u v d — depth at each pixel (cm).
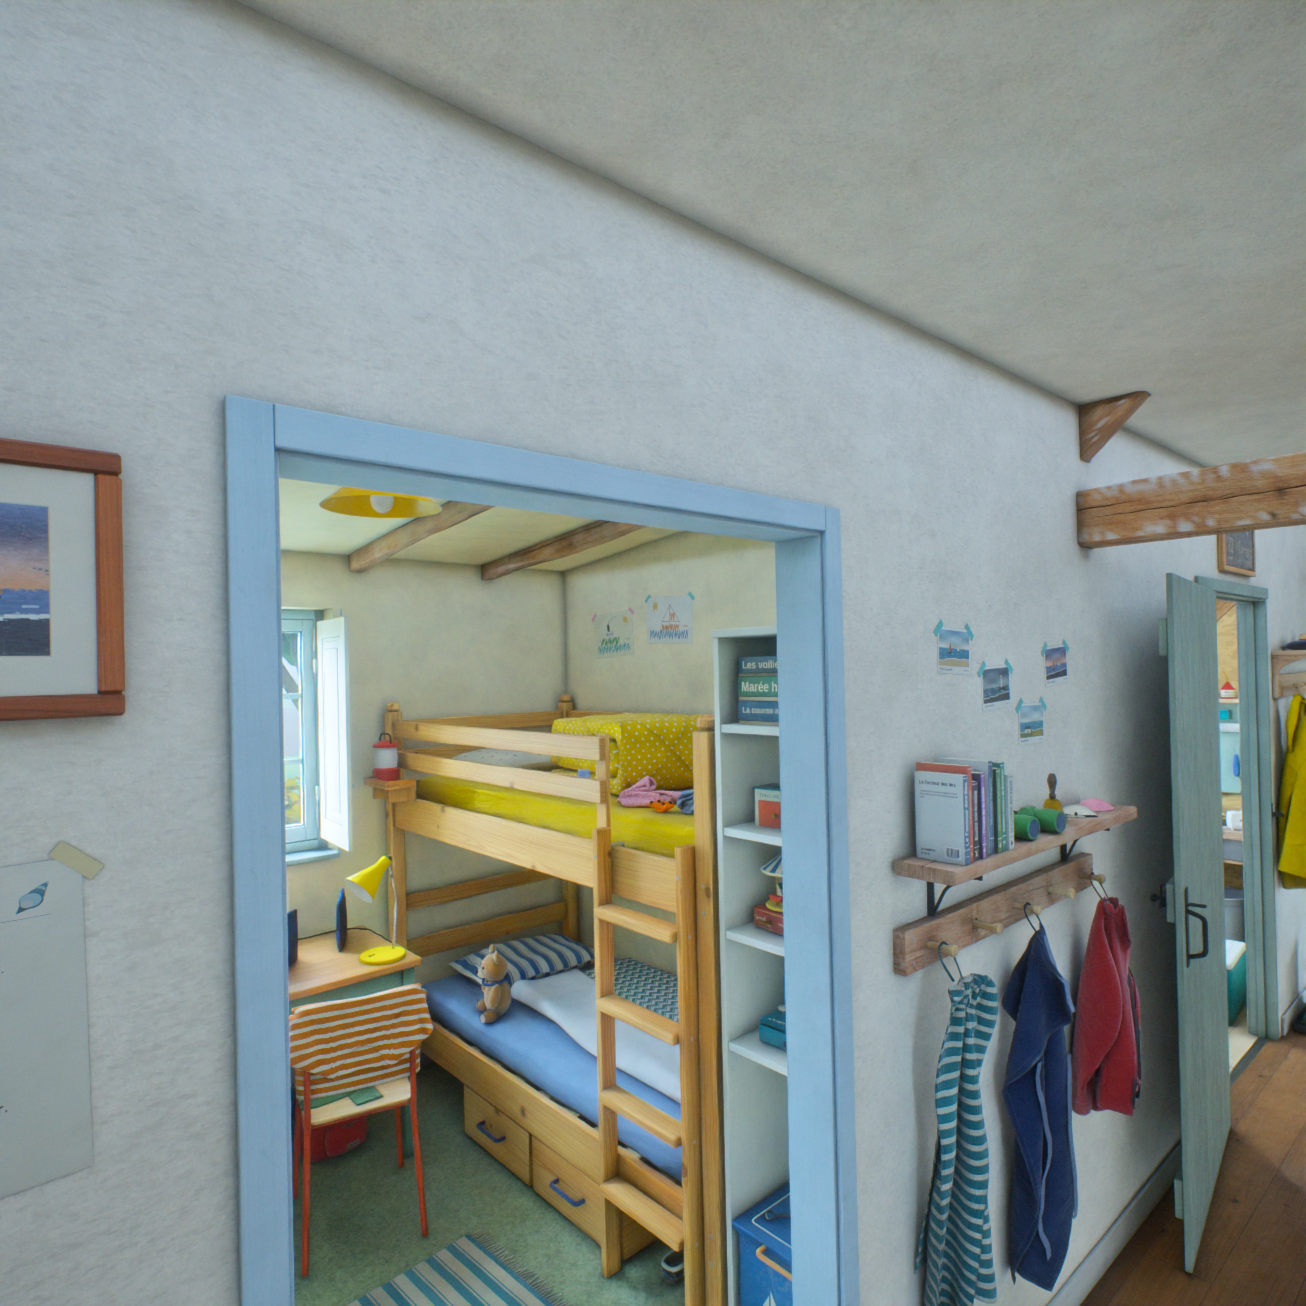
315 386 94.0
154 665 82.8
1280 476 200.0
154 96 83.9
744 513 139.9
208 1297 84.8
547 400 115.2
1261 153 120.6
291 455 91.9
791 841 161.1
